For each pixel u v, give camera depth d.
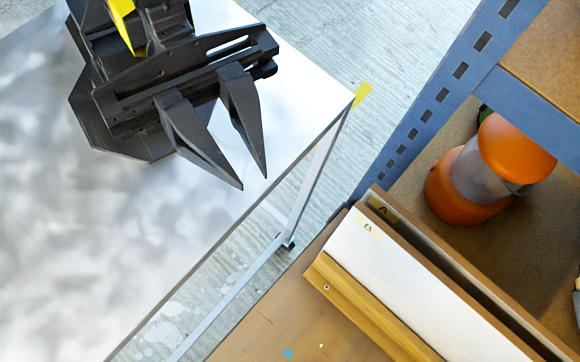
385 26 2.019
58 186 0.651
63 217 0.635
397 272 0.500
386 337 0.625
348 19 2.011
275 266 1.566
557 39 0.394
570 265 0.707
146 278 0.616
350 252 0.555
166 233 0.642
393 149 0.553
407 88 1.906
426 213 0.714
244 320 0.625
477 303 0.441
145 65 0.358
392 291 0.547
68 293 0.598
